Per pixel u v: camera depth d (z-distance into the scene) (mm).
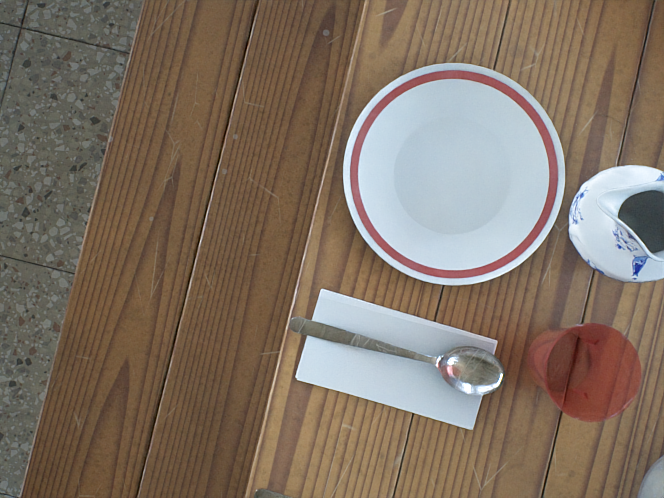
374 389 720
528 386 722
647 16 736
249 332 1015
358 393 720
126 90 1030
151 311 1017
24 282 1471
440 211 723
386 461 720
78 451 1010
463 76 718
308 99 1027
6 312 1469
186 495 1007
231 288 1017
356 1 1032
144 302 1018
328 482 719
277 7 1033
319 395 723
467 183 724
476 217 723
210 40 1032
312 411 722
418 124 726
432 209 723
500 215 722
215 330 1015
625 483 717
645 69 733
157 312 1017
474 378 716
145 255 1020
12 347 1466
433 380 720
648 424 719
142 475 1012
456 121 727
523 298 725
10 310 1469
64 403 1013
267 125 1026
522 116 718
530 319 724
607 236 639
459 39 736
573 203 662
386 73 735
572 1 737
